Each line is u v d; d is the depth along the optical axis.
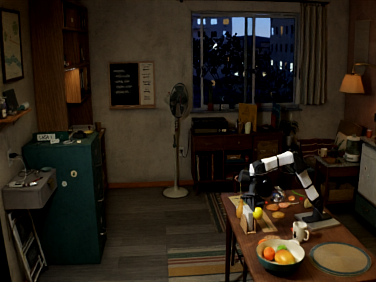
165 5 4.673
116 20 4.658
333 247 2.013
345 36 4.966
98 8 4.603
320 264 1.863
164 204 4.610
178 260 3.391
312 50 4.828
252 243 2.108
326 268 1.823
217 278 3.113
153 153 5.085
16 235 2.716
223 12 4.828
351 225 3.957
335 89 5.120
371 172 3.703
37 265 3.276
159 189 5.088
